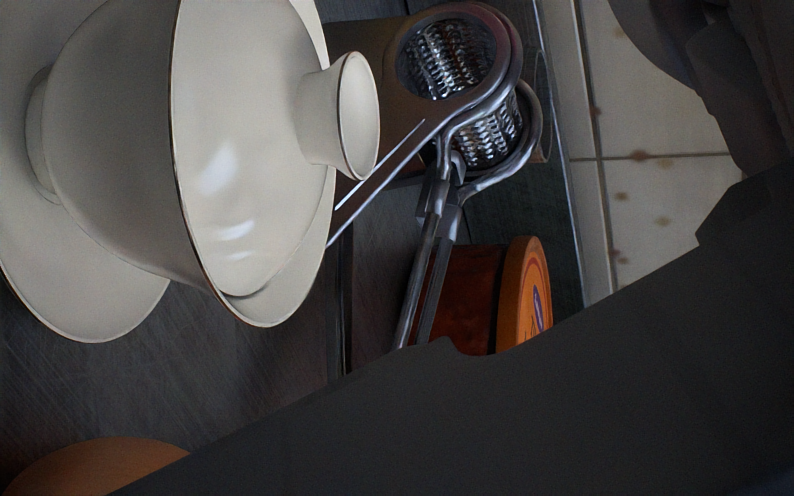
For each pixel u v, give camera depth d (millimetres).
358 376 51
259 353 411
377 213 562
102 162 230
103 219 239
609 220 753
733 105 118
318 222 292
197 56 224
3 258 240
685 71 152
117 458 234
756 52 74
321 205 295
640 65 643
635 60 641
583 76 661
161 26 219
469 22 463
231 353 387
